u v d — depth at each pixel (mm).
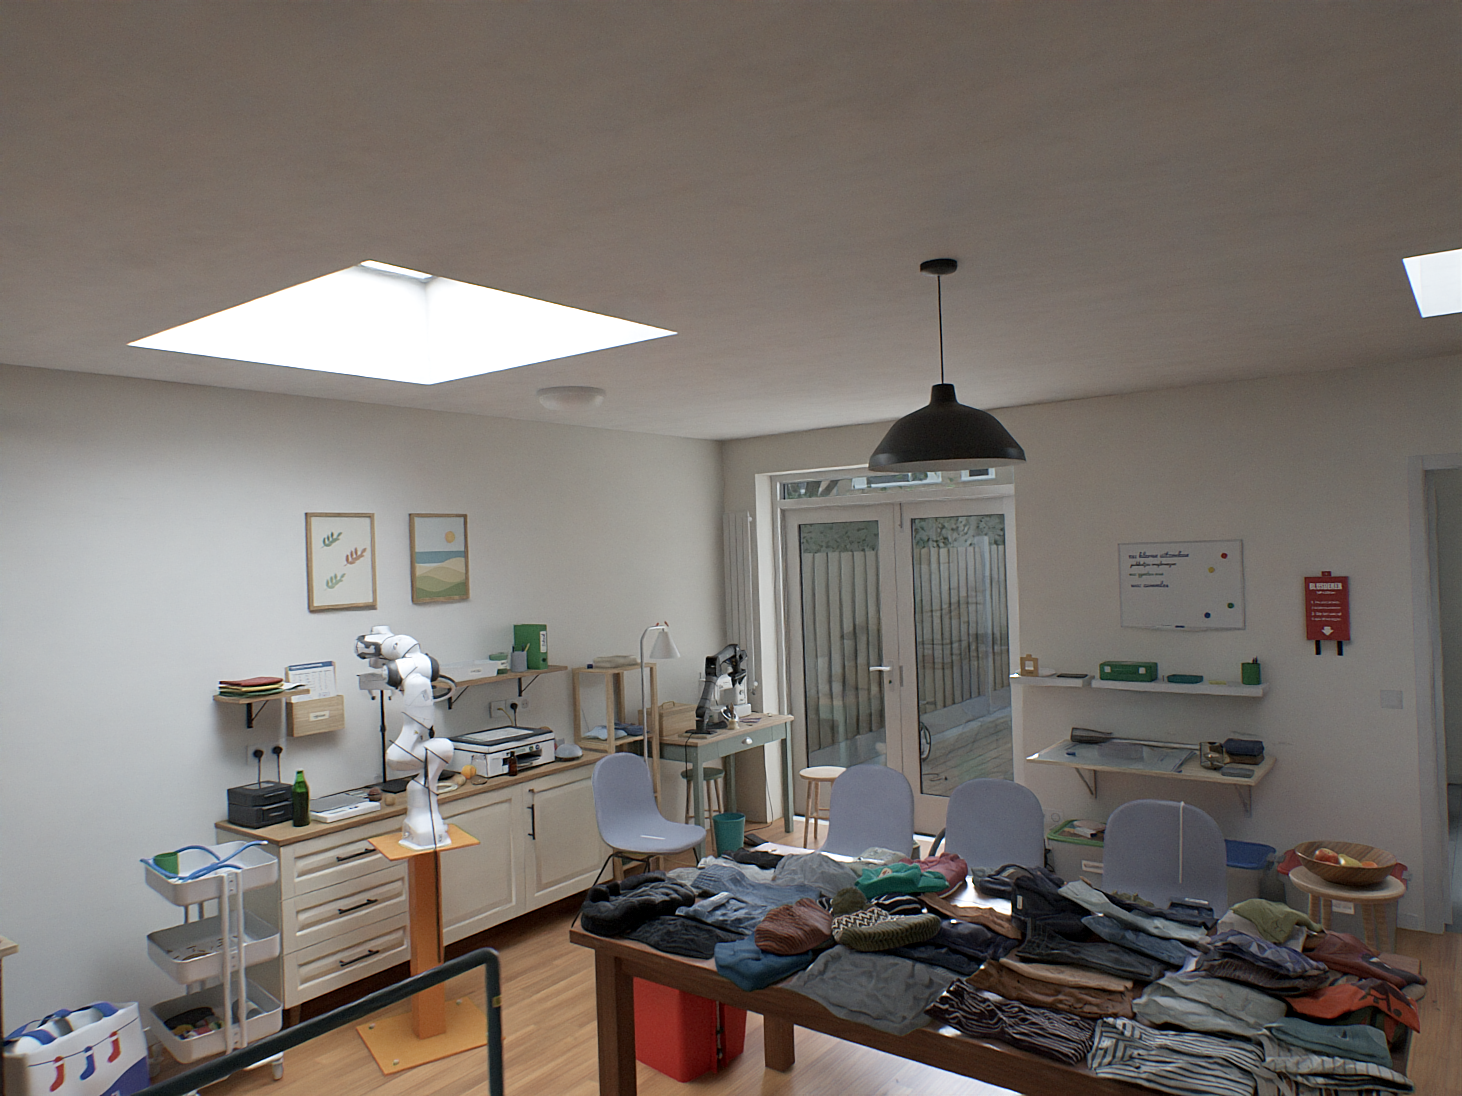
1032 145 1942
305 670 4468
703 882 3153
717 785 6362
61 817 3706
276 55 1500
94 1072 3266
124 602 3900
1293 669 4895
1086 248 2645
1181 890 3735
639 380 4421
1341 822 4783
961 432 2564
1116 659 5398
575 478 5843
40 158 1842
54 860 3684
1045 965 2544
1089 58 1598
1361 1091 1885
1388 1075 1878
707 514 6815
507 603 5411
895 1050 2382
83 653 3781
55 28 1405
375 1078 3607
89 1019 3520
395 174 1977
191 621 4098
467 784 4679
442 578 5063
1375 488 4682
